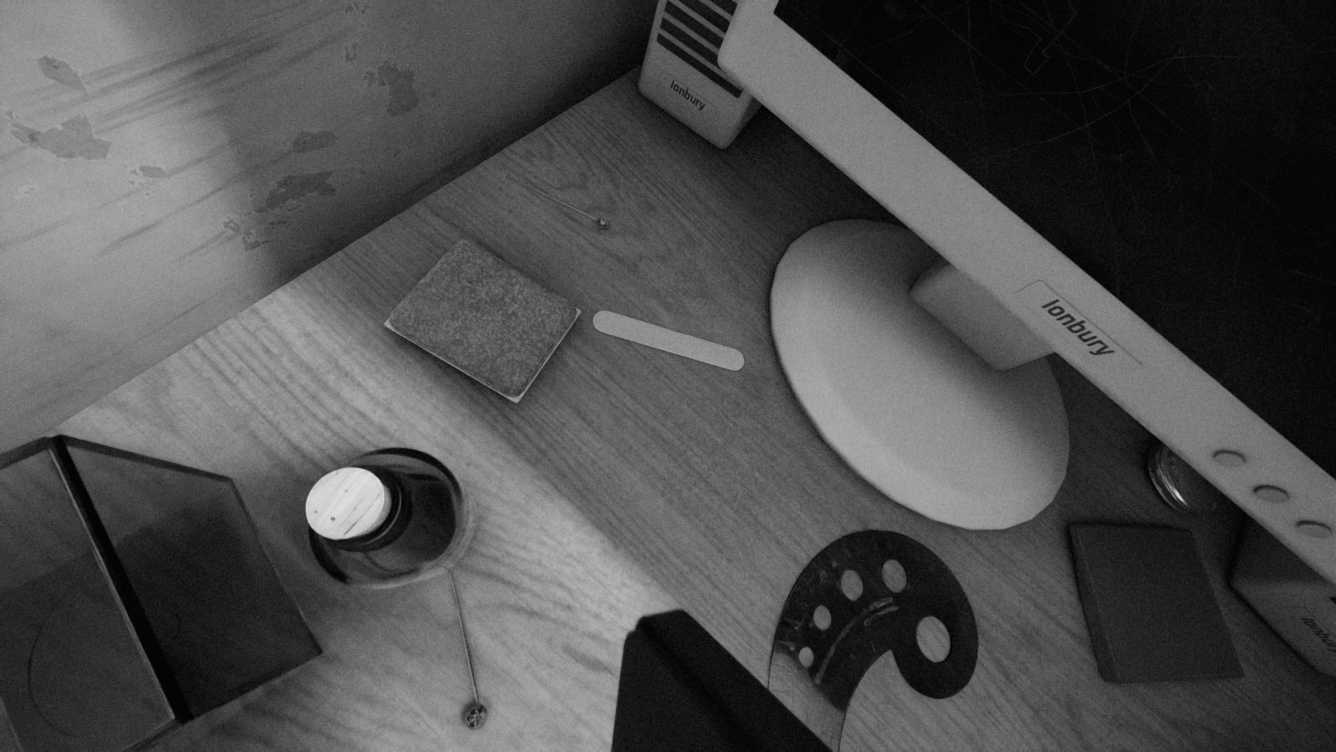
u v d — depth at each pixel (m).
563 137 0.286
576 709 0.187
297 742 0.164
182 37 0.153
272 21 0.169
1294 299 0.143
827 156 0.206
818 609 0.225
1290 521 0.186
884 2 0.157
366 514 0.105
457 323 0.213
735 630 0.212
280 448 0.193
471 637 0.187
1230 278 0.149
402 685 0.176
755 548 0.228
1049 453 0.273
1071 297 0.182
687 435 0.239
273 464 0.190
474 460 0.210
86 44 0.137
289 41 0.177
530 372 0.215
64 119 0.145
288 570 0.180
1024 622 0.250
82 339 0.194
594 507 0.216
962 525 0.253
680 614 0.058
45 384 0.195
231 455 0.188
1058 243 0.172
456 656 0.183
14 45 0.127
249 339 0.204
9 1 0.121
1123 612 0.259
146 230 0.184
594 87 0.358
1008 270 0.190
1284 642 0.290
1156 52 0.127
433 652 0.182
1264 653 0.283
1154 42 0.127
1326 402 0.154
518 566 0.200
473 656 0.185
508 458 0.214
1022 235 0.178
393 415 0.208
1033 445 0.271
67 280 0.175
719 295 0.274
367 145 0.236
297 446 0.195
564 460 0.220
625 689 0.056
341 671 0.173
